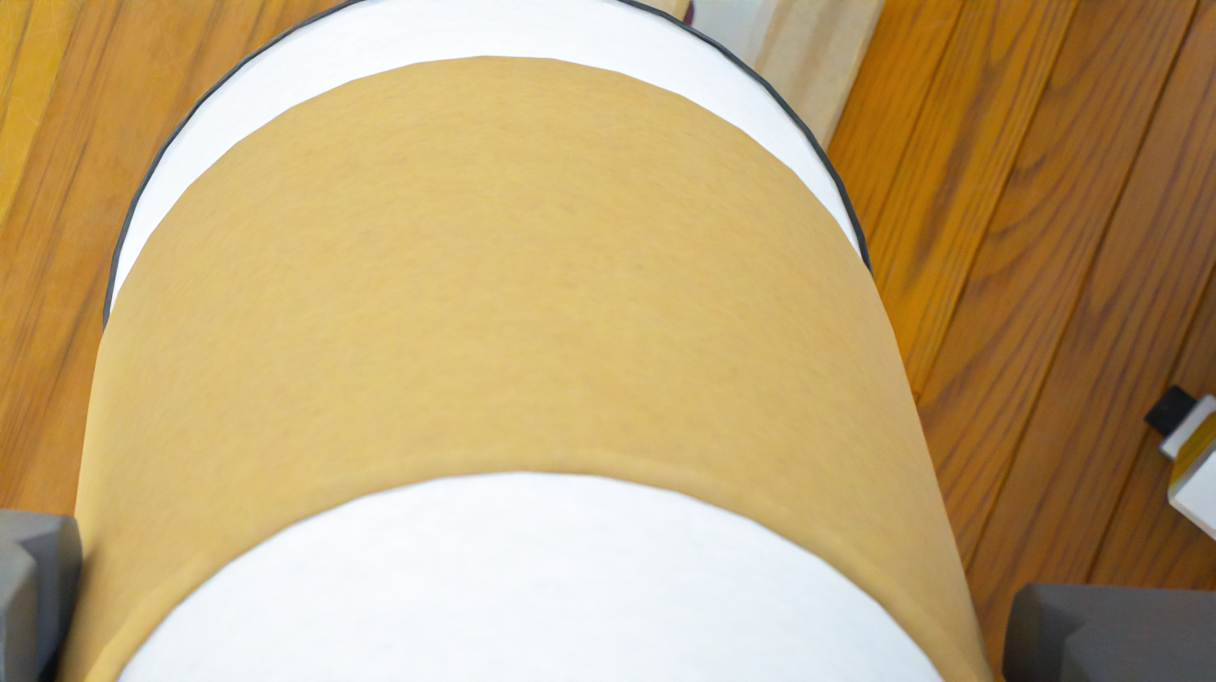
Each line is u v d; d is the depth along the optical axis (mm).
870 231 1136
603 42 153
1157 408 1020
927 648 94
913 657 92
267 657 86
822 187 161
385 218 120
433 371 100
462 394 98
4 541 104
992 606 1091
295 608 88
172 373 119
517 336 103
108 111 378
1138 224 1078
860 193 1140
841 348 117
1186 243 1067
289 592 90
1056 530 1081
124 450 117
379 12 162
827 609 89
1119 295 1078
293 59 161
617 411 96
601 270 111
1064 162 1096
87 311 399
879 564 93
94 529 114
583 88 139
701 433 96
